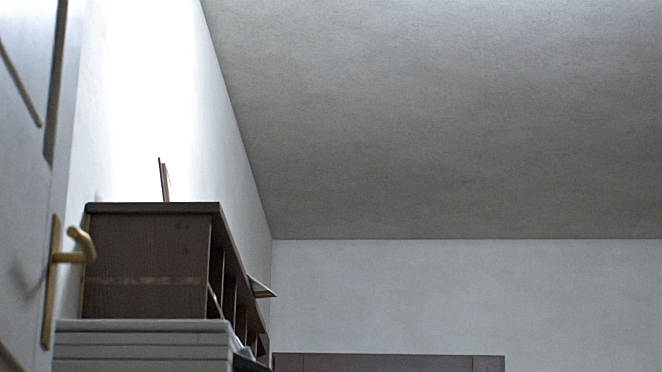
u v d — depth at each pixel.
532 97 5.111
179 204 3.093
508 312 6.246
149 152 3.784
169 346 2.423
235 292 3.455
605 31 4.673
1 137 1.898
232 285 3.461
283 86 5.084
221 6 4.592
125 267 3.068
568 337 6.189
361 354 6.076
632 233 6.259
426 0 4.525
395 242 6.396
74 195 3.020
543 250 6.333
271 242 6.402
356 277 6.352
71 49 2.299
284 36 4.758
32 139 2.060
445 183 5.820
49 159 2.185
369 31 4.713
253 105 5.226
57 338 2.442
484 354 6.189
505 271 6.312
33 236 2.070
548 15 4.590
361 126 5.361
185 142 4.306
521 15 4.594
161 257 3.070
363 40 4.768
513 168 5.670
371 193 5.933
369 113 5.261
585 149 5.493
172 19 4.109
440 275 6.327
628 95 5.078
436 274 6.330
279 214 6.166
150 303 3.036
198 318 3.016
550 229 6.241
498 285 6.292
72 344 2.438
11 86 1.994
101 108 3.260
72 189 3.004
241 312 3.646
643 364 6.124
